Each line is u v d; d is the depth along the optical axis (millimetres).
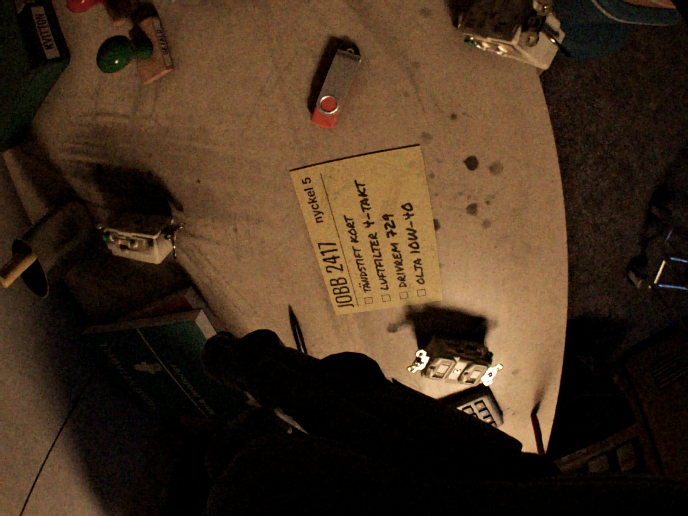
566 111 823
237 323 381
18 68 172
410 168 268
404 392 68
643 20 297
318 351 387
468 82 225
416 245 303
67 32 209
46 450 278
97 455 361
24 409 272
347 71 224
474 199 275
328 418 69
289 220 306
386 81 235
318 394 74
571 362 1107
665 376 996
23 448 242
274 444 61
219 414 422
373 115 250
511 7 136
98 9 200
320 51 227
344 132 260
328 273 329
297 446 59
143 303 389
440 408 60
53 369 348
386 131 256
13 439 233
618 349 1295
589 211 979
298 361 90
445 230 293
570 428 1082
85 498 298
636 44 603
